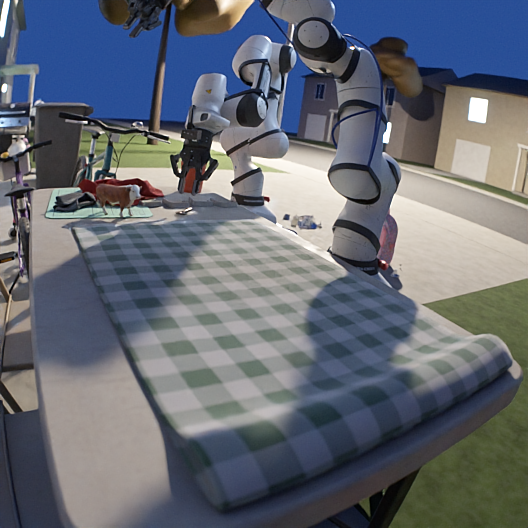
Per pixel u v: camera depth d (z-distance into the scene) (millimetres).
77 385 370
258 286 659
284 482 283
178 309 549
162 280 632
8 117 4829
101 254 701
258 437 307
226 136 1442
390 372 432
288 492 286
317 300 636
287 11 846
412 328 575
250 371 434
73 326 472
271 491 276
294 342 506
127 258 699
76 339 447
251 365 446
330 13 832
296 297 637
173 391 385
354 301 647
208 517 254
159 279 634
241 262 753
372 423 339
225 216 1080
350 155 812
